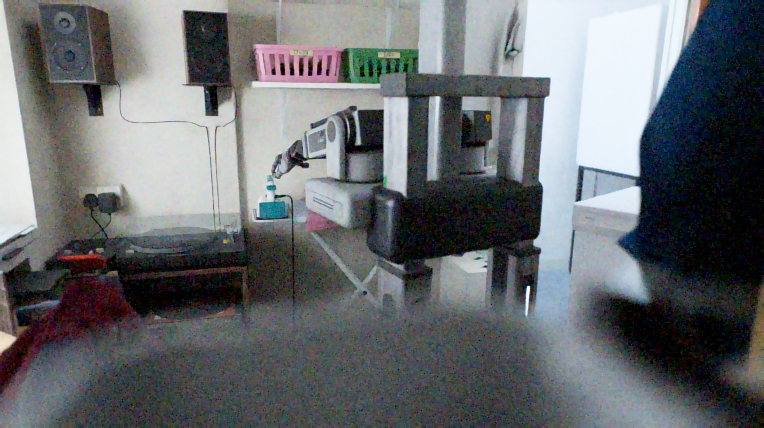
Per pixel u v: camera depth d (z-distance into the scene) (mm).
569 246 4007
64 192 1976
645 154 660
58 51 1709
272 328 157
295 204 2120
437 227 1165
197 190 2094
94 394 132
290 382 156
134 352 145
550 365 153
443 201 1159
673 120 639
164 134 2018
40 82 1827
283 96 1978
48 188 1847
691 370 181
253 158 2150
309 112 2165
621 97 3270
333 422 157
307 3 2070
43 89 1850
